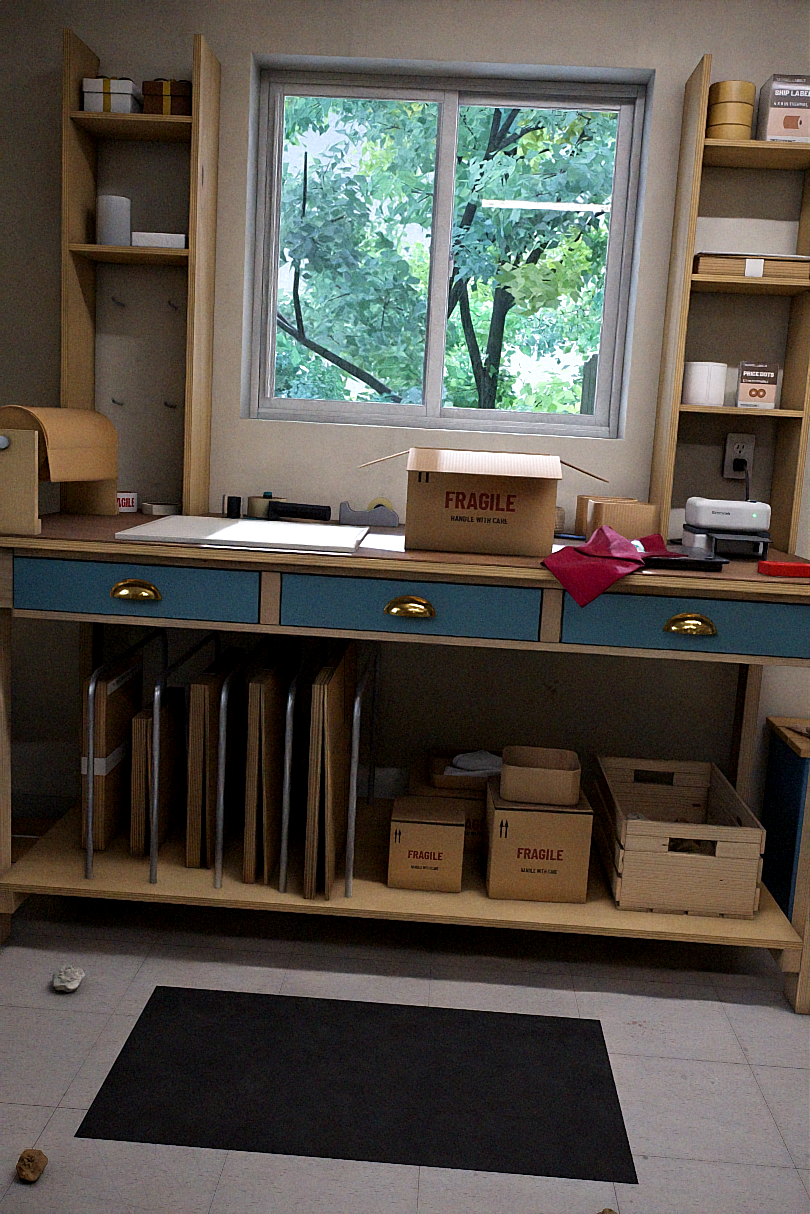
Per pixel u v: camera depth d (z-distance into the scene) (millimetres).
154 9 2826
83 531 2368
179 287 2912
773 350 2858
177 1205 1676
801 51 2762
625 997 2373
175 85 2682
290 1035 2137
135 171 2873
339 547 2246
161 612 2277
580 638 2241
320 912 2363
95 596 2280
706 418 2893
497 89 2930
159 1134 1830
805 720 2972
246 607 2267
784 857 2817
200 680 2491
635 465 2936
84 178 2788
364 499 2987
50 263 2935
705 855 2397
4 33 2853
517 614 2240
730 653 2237
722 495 2921
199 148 2667
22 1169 1704
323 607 2258
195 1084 1964
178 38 2833
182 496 2995
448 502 2359
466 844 2715
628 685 3027
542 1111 1942
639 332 2884
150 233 2701
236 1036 2124
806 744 2732
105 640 3084
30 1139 1808
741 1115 1979
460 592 2239
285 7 2809
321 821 2438
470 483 2351
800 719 2980
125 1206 1668
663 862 2400
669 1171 1816
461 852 2452
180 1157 1784
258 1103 1920
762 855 3007
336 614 2259
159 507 2844
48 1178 1720
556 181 14235
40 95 2872
